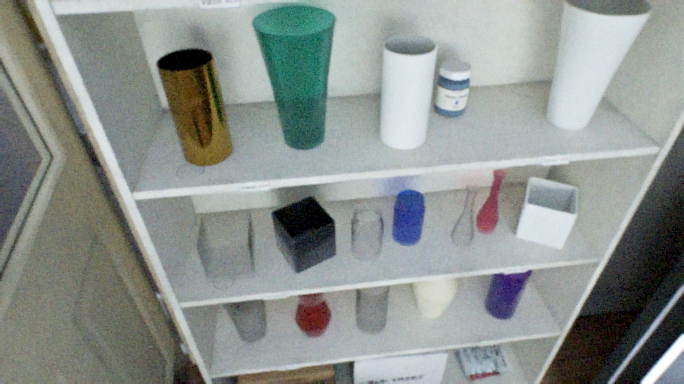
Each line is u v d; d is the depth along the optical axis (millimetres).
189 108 789
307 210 1157
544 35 1049
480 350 1616
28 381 695
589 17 790
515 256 1129
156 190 822
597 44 813
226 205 1266
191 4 622
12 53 817
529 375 1575
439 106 992
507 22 1018
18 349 683
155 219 930
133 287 1269
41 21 894
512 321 1372
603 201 1096
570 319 1293
